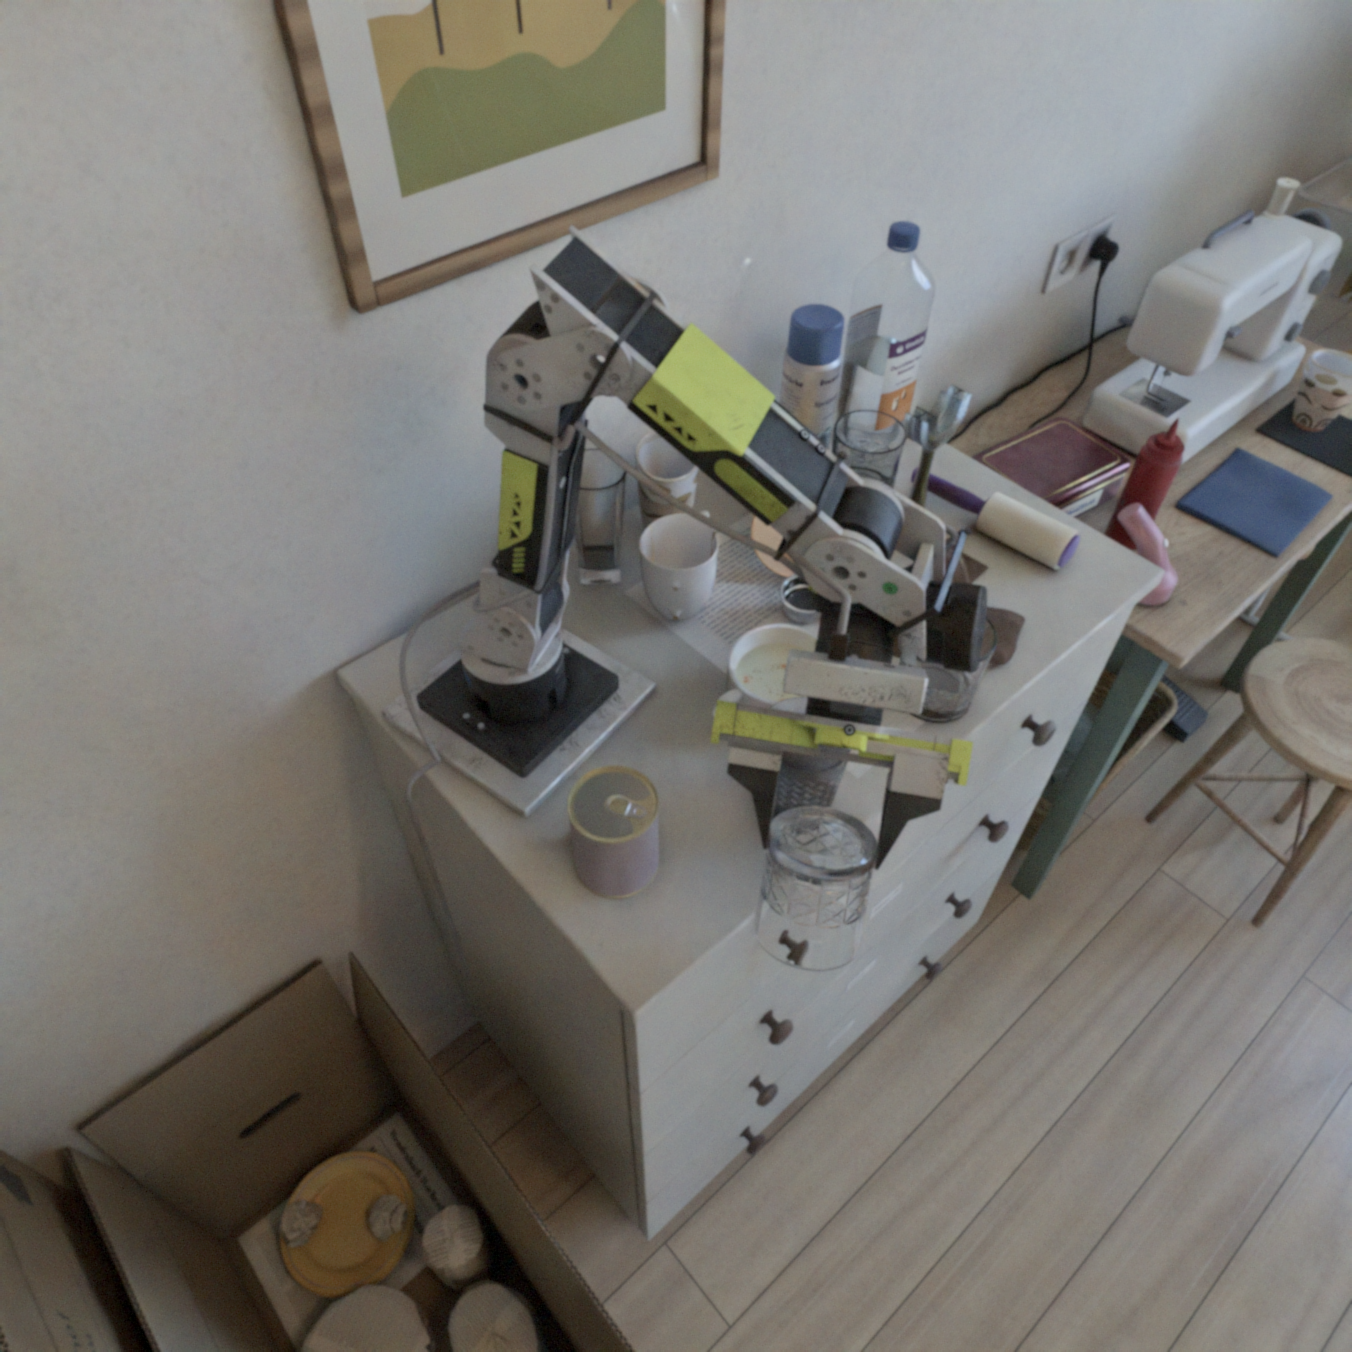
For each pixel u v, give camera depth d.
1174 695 1.992
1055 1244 1.536
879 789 0.938
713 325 1.139
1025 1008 1.778
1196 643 1.341
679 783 0.942
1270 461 1.600
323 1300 1.475
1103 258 1.621
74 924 1.017
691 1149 1.280
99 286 0.694
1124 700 1.477
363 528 0.971
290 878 1.204
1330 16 1.744
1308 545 1.473
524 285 0.932
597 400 1.084
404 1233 1.502
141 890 1.052
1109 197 1.588
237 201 0.722
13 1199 1.023
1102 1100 1.675
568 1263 1.082
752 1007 1.073
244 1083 1.328
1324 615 2.418
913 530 0.711
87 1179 1.140
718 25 0.890
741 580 1.121
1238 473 1.568
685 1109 1.136
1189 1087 1.690
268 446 0.852
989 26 1.159
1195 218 1.855
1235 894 1.927
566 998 1.008
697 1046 1.016
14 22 0.584
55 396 0.716
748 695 0.949
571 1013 1.027
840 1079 1.696
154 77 0.645
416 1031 1.645
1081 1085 1.691
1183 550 1.461
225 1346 1.197
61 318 0.689
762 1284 1.499
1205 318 1.407
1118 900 1.917
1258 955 1.846
